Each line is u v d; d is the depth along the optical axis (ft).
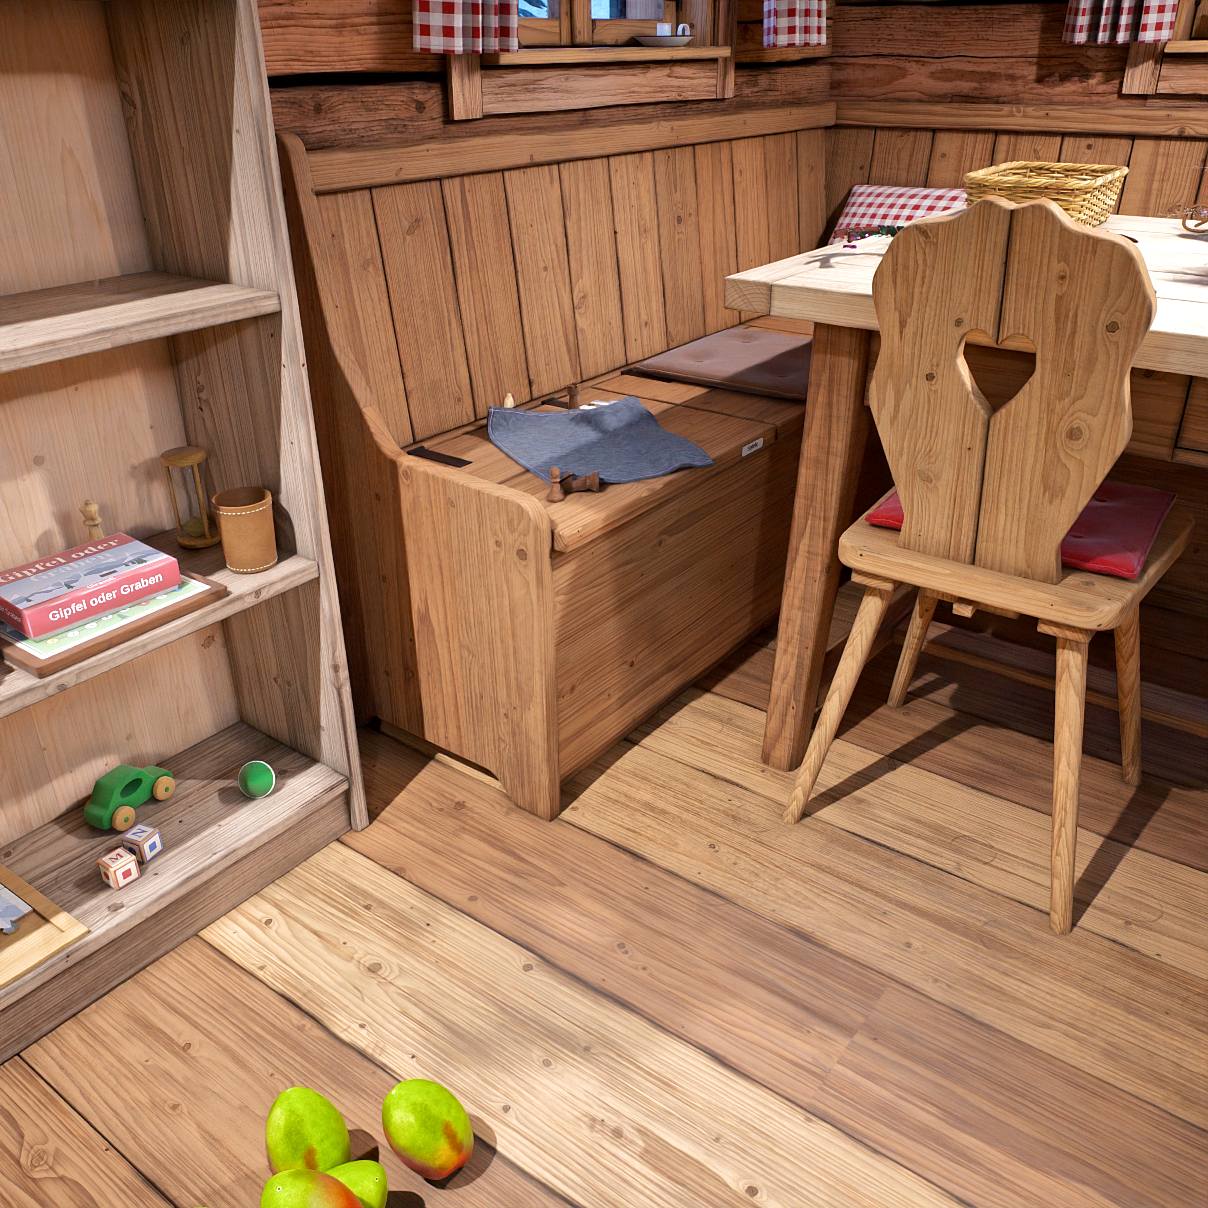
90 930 4.247
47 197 4.130
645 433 5.748
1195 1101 3.891
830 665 5.873
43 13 3.947
